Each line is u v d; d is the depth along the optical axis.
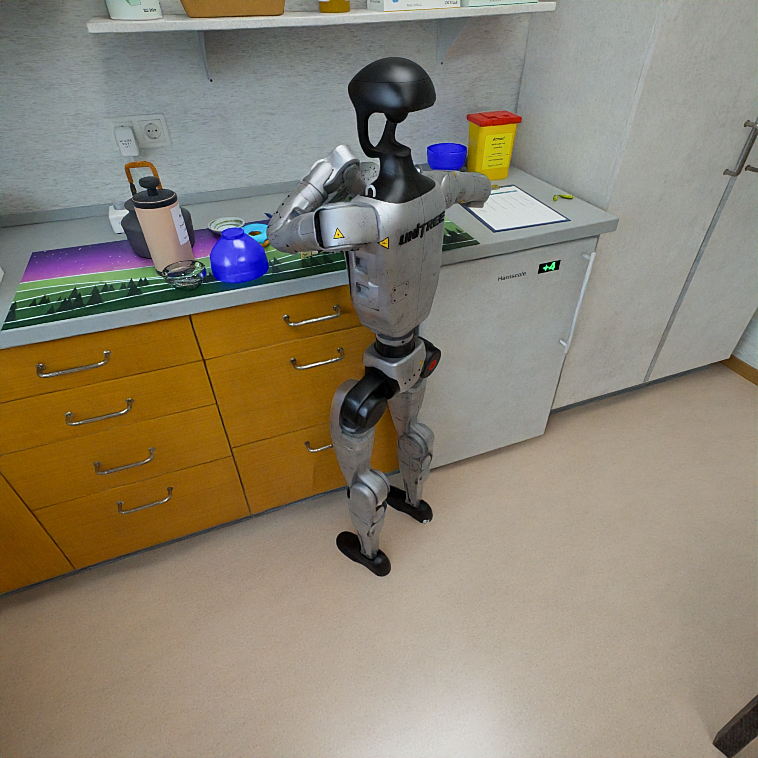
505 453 1.891
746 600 1.445
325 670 1.315
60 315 1.009
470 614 1.420
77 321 1.004
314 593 1.476
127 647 1.375
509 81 1.653
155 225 1.052
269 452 1.442
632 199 1.441
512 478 1.797
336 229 0.824
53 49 1.224
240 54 1.353
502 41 1.572
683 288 1.761
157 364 1.149
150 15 1.111
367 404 1.090
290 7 1.333
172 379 1.186
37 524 1.302
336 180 0.989
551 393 1.762
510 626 1.393
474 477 1.803
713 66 1.278
